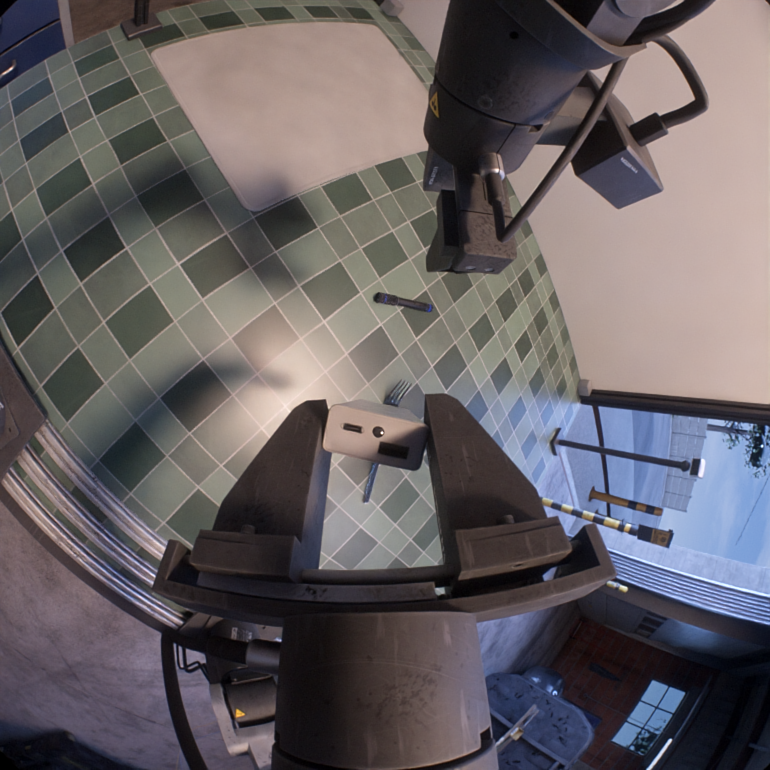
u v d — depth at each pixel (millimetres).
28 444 174
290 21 272
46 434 182
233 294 315
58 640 486
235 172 292
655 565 2036
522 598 65
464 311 526
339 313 394
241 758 902
